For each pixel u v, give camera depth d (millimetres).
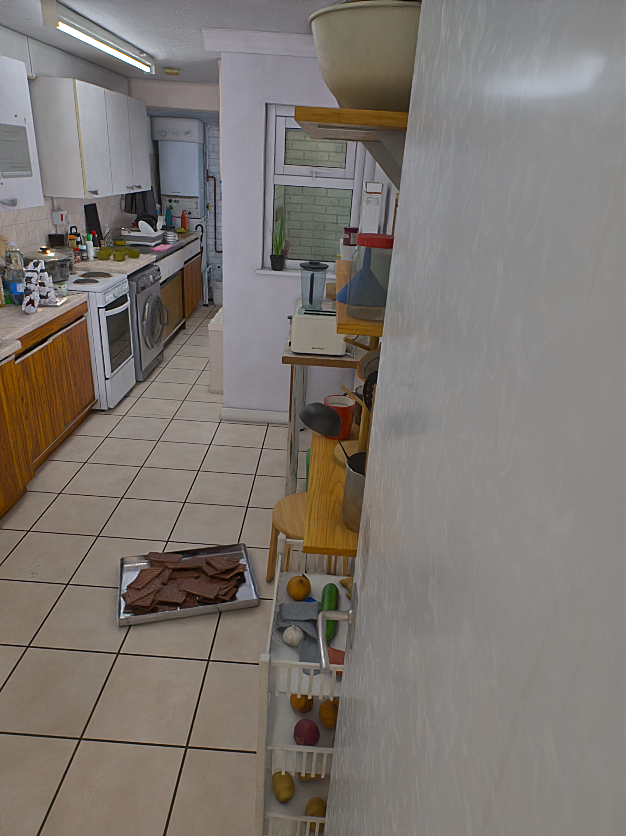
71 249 3861
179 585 2349
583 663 216
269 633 1305
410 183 654
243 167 3290
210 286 6934
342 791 996
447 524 417
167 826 1561
